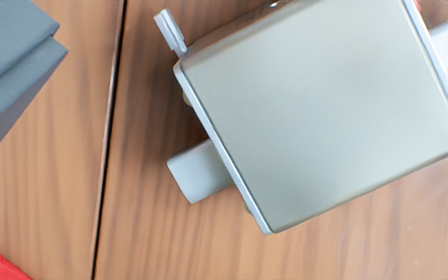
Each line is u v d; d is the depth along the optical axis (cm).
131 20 19.4
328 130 16.7
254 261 21.0
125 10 19.8
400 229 20.3
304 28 16.1
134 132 20.3
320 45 16.2
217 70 16.5
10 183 21.1
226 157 17.2
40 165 20.8
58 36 19.7
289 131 16.8
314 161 16.9
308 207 17.3
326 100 16.5
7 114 6.0
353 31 16.0
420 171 19.8
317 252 20.8
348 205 20.3
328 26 16.0
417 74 16.1
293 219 17.4
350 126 16.6
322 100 16.5
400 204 20.1
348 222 20.4
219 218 20.8
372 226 20.4
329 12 15.9
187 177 18.7
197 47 17.4
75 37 19.7
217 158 18.5
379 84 16.3
